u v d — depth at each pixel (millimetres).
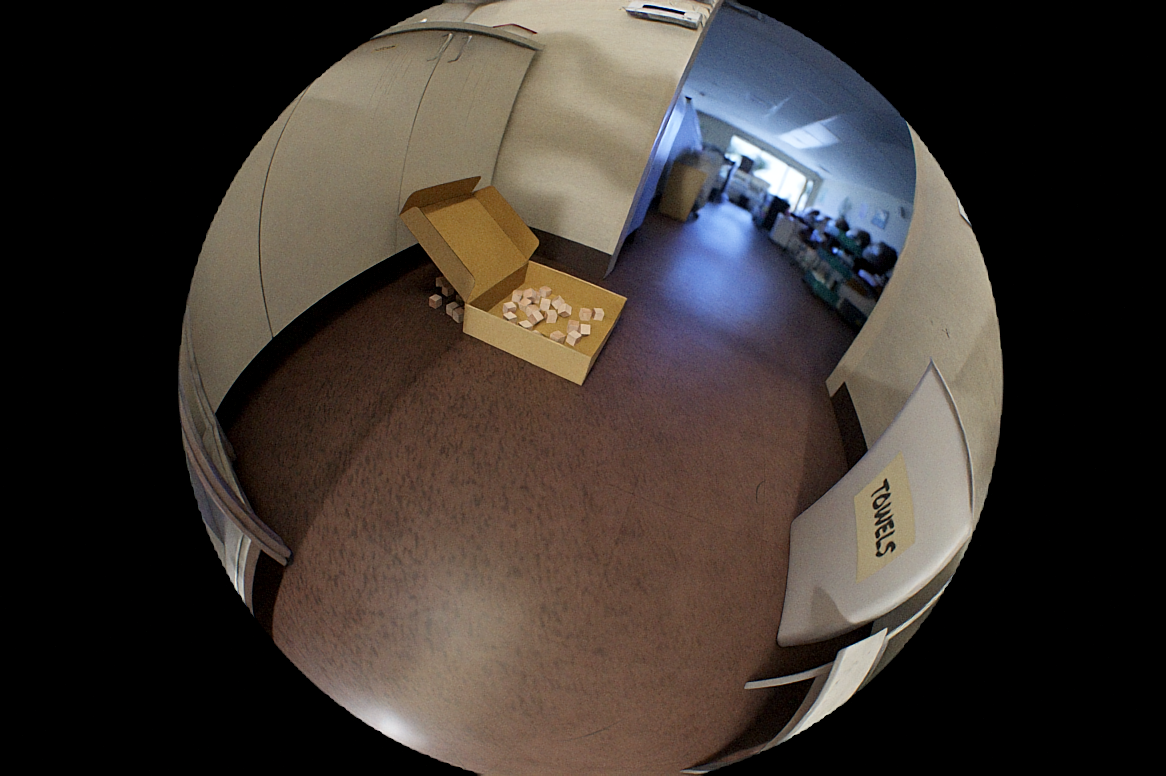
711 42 1475
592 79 658
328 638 176
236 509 119
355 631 227
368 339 636
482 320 704
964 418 252
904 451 310
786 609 411
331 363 552
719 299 1350
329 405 486
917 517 205
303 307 485
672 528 532
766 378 993
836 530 416
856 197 4285
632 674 316
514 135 864
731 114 5257
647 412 725
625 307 1032
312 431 432
